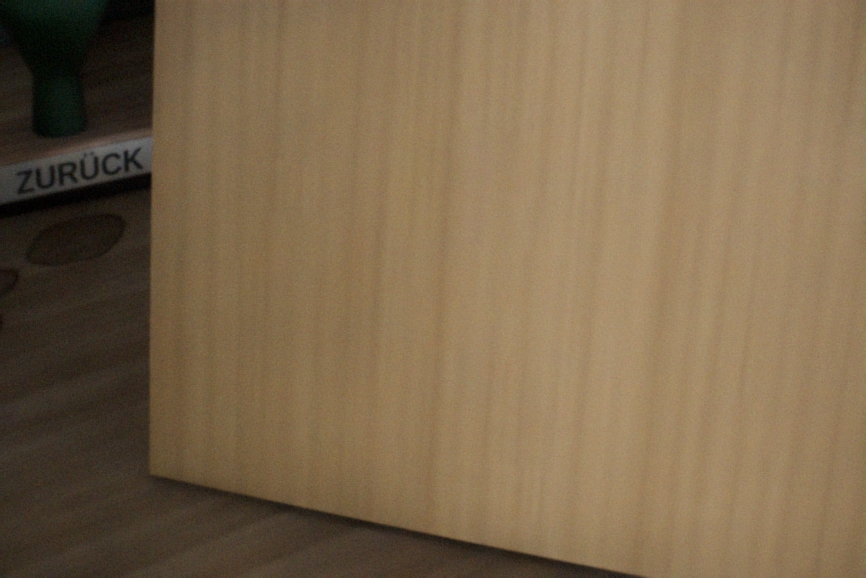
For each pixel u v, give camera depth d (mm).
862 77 279
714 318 298
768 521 304
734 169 290
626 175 296
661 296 299
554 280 305
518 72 297
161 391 335
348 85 307
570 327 306
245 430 332
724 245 294
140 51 556
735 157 289
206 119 317
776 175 288
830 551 302
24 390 372
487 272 308
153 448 340
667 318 300
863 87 279
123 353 387
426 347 316
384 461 324
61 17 431
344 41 305
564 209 301
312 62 308
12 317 400
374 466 325
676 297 299
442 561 321
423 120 304
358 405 323
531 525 319
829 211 287
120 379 377
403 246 312
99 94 523
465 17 297
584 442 311
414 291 313
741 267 294
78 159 448
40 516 331
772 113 285
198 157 320
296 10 306
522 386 312
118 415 364
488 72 298
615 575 318
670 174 293
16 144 447
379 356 319
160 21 315
